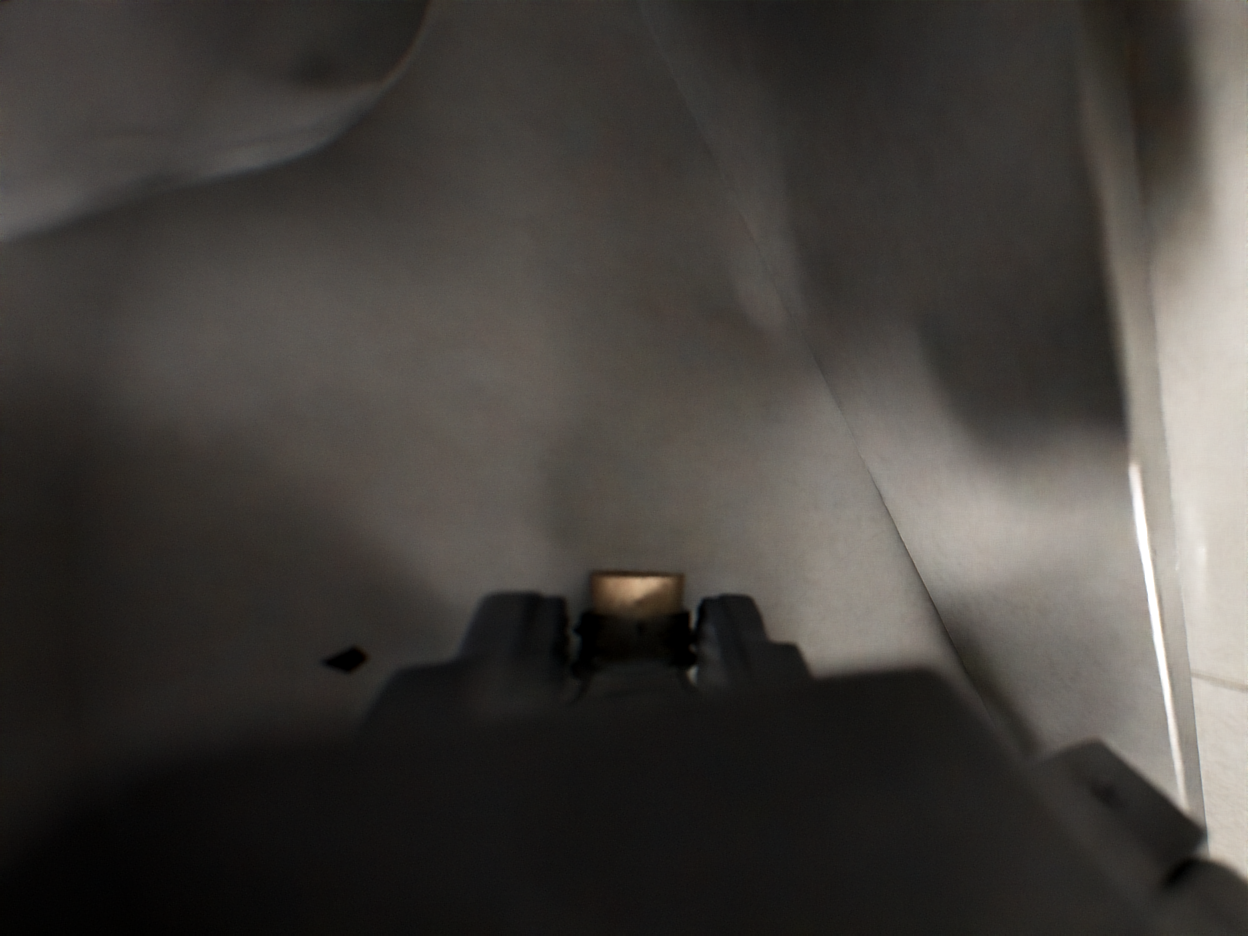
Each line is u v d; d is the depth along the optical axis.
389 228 0.074
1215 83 0.070
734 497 0.120
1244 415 0.095
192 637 0.065
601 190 0.094
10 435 0.055
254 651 0.069
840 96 0.081
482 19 0.080
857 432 0.141
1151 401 0.093
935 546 0.155
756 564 0.127
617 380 0.099
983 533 0.135
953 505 0.135
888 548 0.163
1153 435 0.096
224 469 0.066
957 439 0.117
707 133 0.104
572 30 0.088
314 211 0.069
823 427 0.138
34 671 0.058
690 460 0.112
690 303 0.108
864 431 0.138
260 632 0.069
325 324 0.071
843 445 0.144
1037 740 0.204
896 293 0.100
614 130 0.094
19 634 0.057
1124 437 0.090
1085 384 0.088
